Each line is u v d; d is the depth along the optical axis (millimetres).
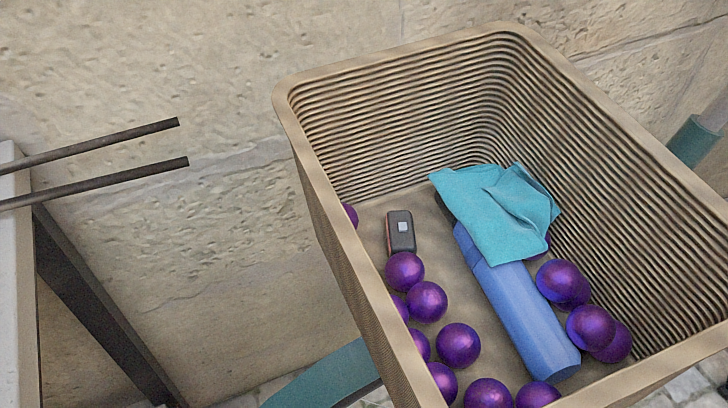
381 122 581
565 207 562
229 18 600
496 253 538
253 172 779
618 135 471
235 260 906
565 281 505
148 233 779
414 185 672
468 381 518
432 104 593
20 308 466
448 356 502
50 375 931
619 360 509
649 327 496
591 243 540
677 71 1031
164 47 592
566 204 559
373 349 495
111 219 734
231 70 647
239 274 941
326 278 1066
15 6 505
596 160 503
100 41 559
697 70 1061
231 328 1056
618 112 475
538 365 488
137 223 757
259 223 864
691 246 431
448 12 708
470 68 580
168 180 727
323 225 510
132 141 662
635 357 524
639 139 454
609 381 322
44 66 555
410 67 547
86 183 518
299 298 1081
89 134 631
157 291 879
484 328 553
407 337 341
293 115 476
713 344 336
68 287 706
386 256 610
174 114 659
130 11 551
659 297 476
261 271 961
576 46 859
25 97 569
